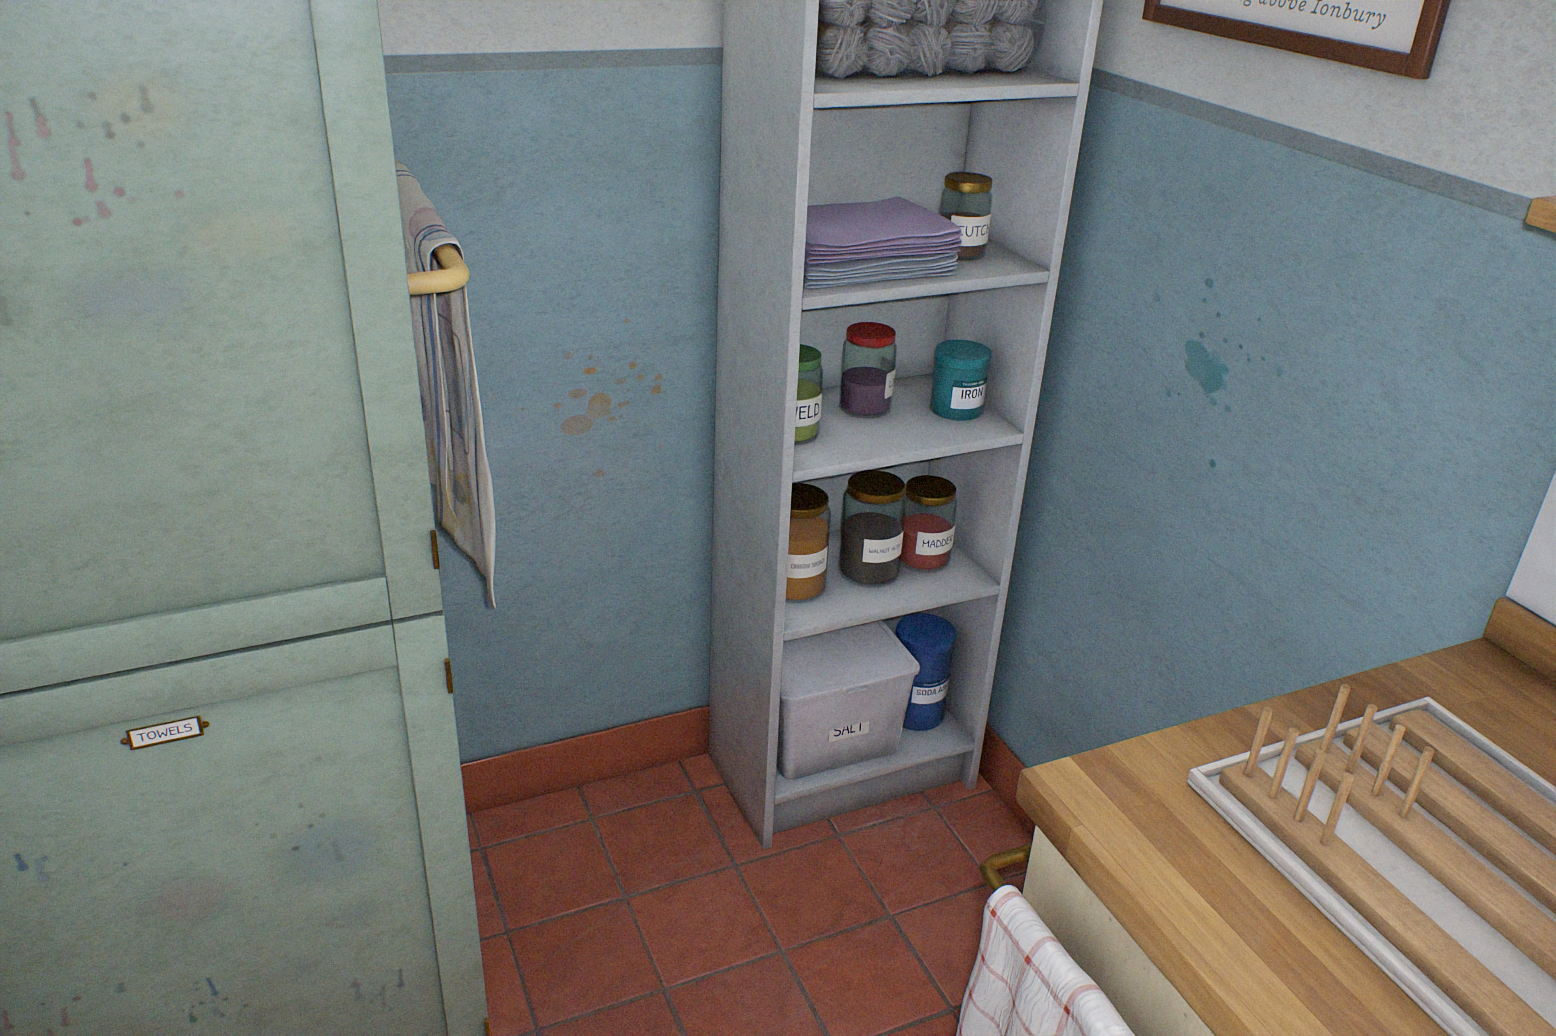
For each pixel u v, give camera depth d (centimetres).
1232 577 170.9
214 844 136.9
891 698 221.9
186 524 118.6
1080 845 104.3
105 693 122.4
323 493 122.8
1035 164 187.7
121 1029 143.6
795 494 205.5
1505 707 122.7
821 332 209.5
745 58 173.2
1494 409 130.4
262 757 134.1
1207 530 174.0
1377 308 141.8
